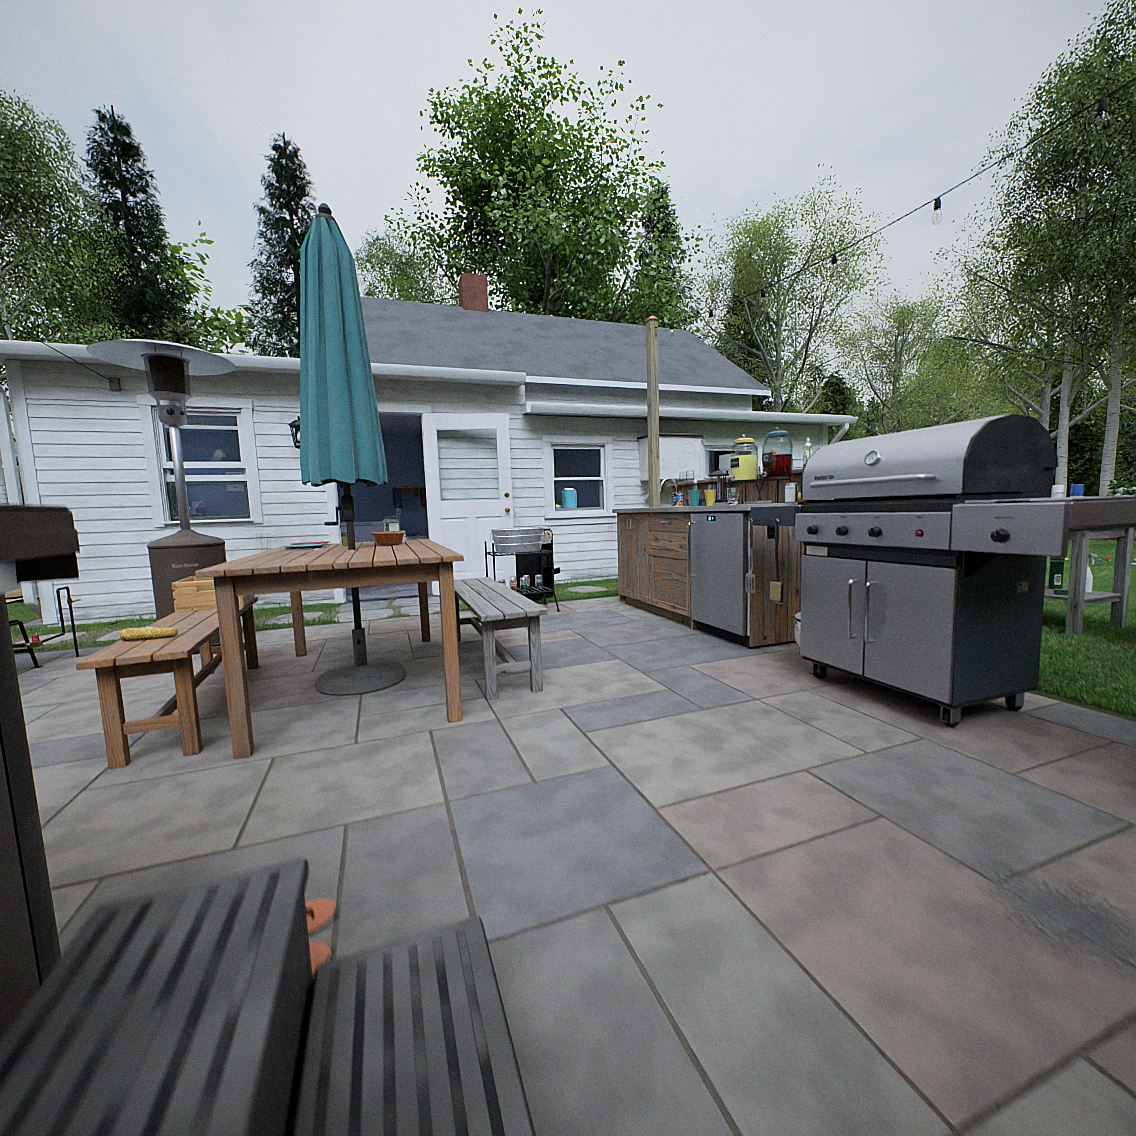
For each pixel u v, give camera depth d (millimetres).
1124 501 1672
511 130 15525
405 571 2162
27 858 771
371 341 8758
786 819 1495
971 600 1964
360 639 2830
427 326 9858
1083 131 11191
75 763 1996
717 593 3464
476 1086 654
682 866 1313
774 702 2375
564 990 985
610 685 2679
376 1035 723
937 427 2124
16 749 768
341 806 1639
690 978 1001
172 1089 488
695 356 11525
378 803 1649
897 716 2178
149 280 17031
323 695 2672
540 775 1790
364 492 8355
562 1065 852
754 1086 812
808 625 2609
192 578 3065
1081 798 1549
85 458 4694
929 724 2091
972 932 1084
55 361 4560
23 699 2765
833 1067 835
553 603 5113
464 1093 647
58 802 1717
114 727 1935
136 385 4770
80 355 4367
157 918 703
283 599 5355
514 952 1074
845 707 2290
